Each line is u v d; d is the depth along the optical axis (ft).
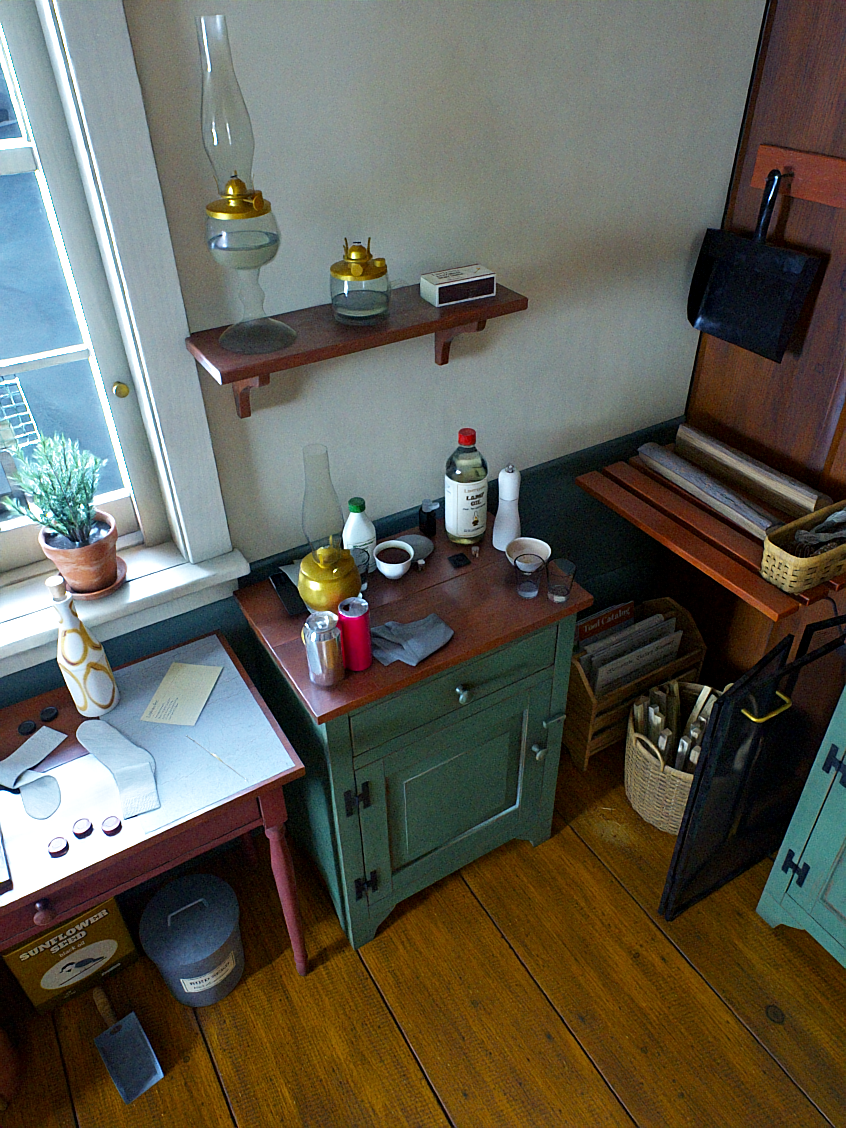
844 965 5.812
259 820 4.906
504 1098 5.479
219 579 5.242
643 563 8.010
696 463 6.683
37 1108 5.508
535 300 5.694
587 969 6.130
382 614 5.285
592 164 5.367
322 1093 5.526
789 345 6.056
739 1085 5.523
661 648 7.394
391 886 6.069
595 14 4.852
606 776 7.499
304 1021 5.881
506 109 4.866
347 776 5.129
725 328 6.219
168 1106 5.491
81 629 4.704
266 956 6.254
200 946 5.594
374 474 5.756
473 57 4.608
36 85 3.920
